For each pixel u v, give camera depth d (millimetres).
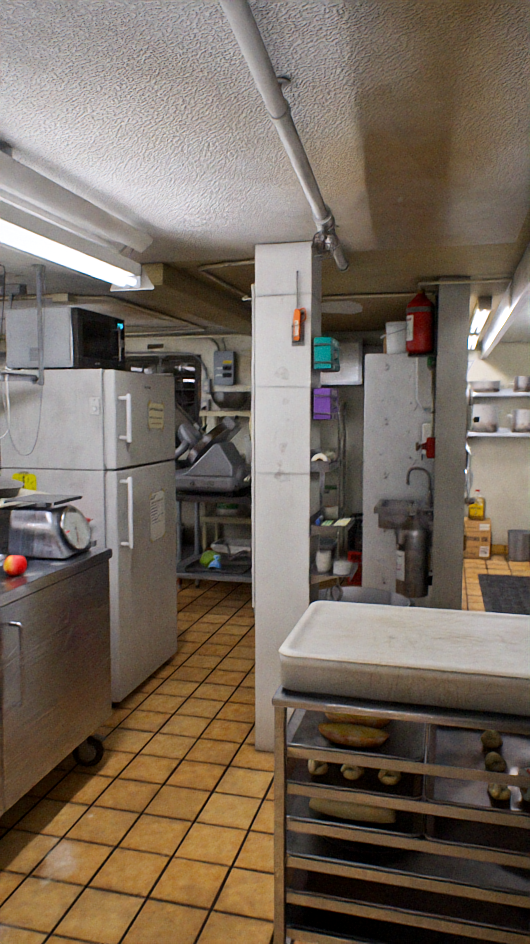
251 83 1426
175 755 2963
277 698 1589
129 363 6375
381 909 1596
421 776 1652
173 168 1929
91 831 2435
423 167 1917
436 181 2039
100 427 3289
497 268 3303
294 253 2778
